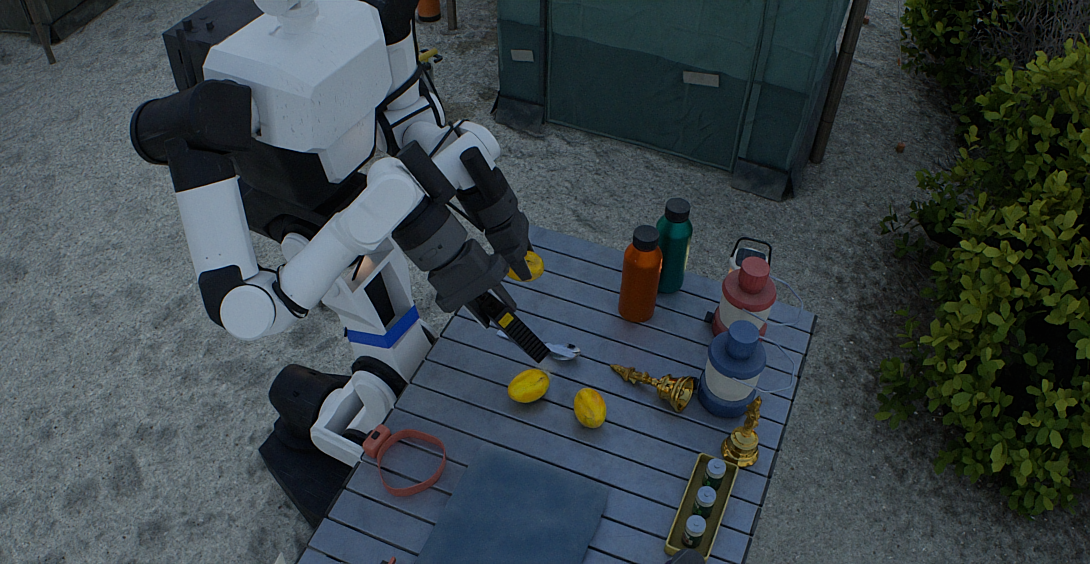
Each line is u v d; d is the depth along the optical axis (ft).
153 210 9.336
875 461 7.722
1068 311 5.925
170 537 6.874
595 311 5.414
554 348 5.155
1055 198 6.338
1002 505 7.507
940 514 7.419
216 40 3.413
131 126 3.221
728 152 9.693
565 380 5.076
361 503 4.521
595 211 9.519
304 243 4.460
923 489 7.568
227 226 3.377
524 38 9.390
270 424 7.612
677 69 9.041
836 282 9.080
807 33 8.050
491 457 4.628
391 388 5.288
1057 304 6.111
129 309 8.384
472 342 5.214
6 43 12.181
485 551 4.293
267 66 3.310
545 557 4.300
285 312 3.578
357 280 4.829
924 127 11.151
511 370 5.100
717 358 4.661
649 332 5.334
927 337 7.058
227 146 3.254
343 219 3.396
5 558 6.607
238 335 3.498
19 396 7.650
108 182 9.666
